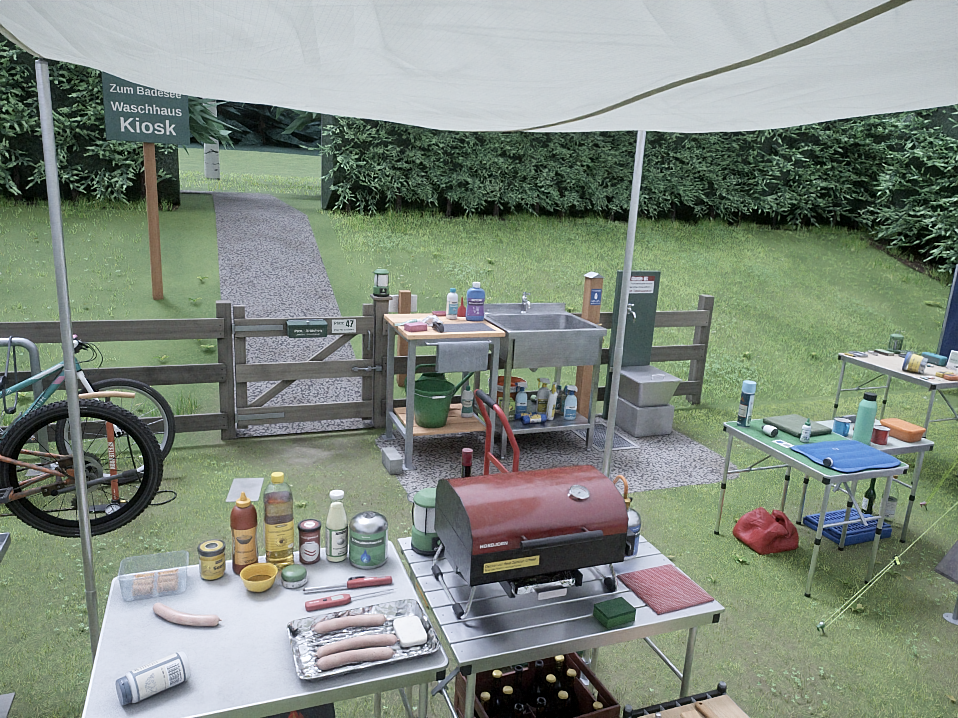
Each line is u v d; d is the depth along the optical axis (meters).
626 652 2.801
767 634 2.966
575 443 4.979
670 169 10.670
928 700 2.630
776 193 11.367
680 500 4.178
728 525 3.896
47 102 1.602
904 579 3.454
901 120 10.881
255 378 4.627
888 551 3.718
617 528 1.862
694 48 0.628
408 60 0.738
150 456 2.447
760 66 0.692
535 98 0.850
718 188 10.901
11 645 2.642
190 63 0.891
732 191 10.927
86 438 4.342
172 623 1.722
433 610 1.833
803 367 6.905
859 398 6.470
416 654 1.622
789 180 11.461
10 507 2.334
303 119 12.484
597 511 1.845
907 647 2.933
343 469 4.339
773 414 5.881
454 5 0.581
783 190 11.141
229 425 4.654
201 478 4.107
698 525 3.883
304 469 4.307
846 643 2.936
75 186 7.855
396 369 4.945
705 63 0.677
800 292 8.681
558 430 4.719
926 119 10.468
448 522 1.881
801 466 3.194
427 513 2.065
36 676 2.473
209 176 20.163
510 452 4.751
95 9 0.700
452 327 4.419
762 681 2.681
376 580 1.919
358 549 1.986
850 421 3.699
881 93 0.809
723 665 2.758
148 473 2.469
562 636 1.757
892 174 10.855
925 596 3.298
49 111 1.609
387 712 2.422
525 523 1.769
